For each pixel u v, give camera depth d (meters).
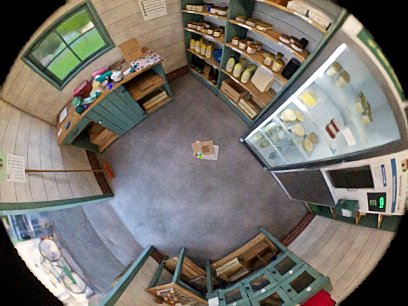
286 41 0.448
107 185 1.519
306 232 1.101
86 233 1.319
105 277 1.060
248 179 1.572
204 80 1.799
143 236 1.388
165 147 1.664
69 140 0.904
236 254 1.187
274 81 1.077
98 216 1.420
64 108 0.861
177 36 1.105
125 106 1.232
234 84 1.648
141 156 1.638
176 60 1.549
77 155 1.199
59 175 0.737
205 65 1.777
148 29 0.794
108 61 0.883
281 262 0.668
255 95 1.153
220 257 1.322
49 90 0.514
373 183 0.231
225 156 1.638
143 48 1.017
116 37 0.662
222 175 1.585
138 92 1.306
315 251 0.697
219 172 1.594
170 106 1.802
